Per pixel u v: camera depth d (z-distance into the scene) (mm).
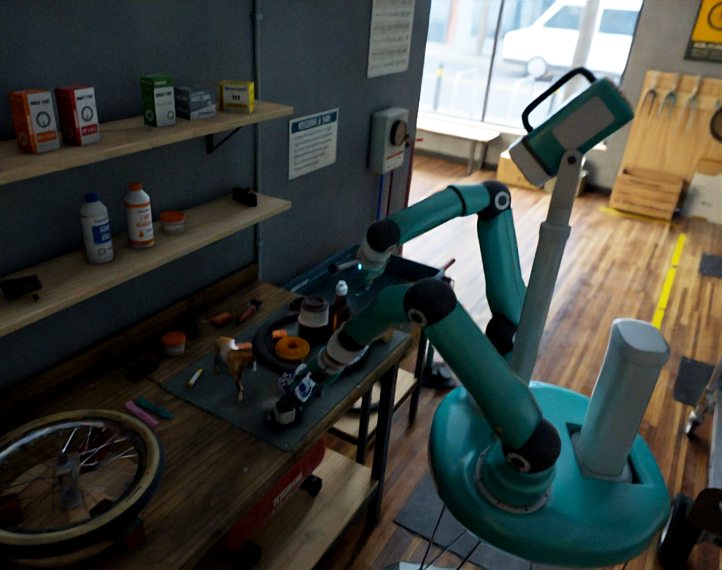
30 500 1236
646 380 1182
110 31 1405
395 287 1108
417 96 2934
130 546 1133
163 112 1454
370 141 2645
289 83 2041
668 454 2759
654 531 1189
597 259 4707
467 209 1322
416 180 6229
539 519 1173
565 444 1367
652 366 1165
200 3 1609
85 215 1382
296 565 1850
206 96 1551
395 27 2538
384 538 2245
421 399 3000
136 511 1130
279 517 2007
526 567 2167
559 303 4009
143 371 1646
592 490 1248
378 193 2886
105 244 1428
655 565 2218
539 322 1196
